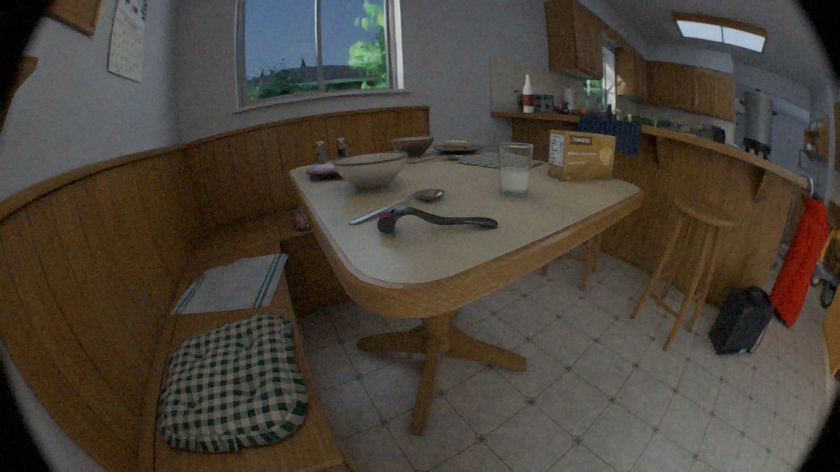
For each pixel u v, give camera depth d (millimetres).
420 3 1385
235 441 293
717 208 723
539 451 624
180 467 212
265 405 358
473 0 1544
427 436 724
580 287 1363
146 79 536
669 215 1214
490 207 408
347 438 711
